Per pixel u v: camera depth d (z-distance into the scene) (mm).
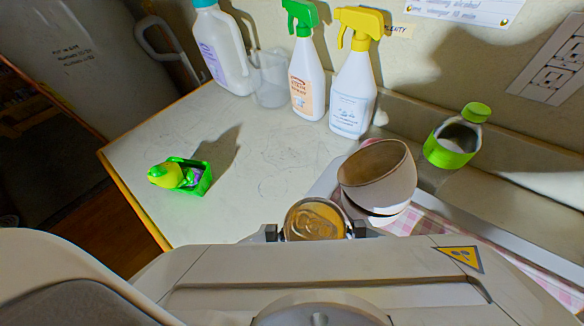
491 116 358
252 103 628
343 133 498
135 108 1023
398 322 70
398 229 279
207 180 441
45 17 675
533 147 331
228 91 682
